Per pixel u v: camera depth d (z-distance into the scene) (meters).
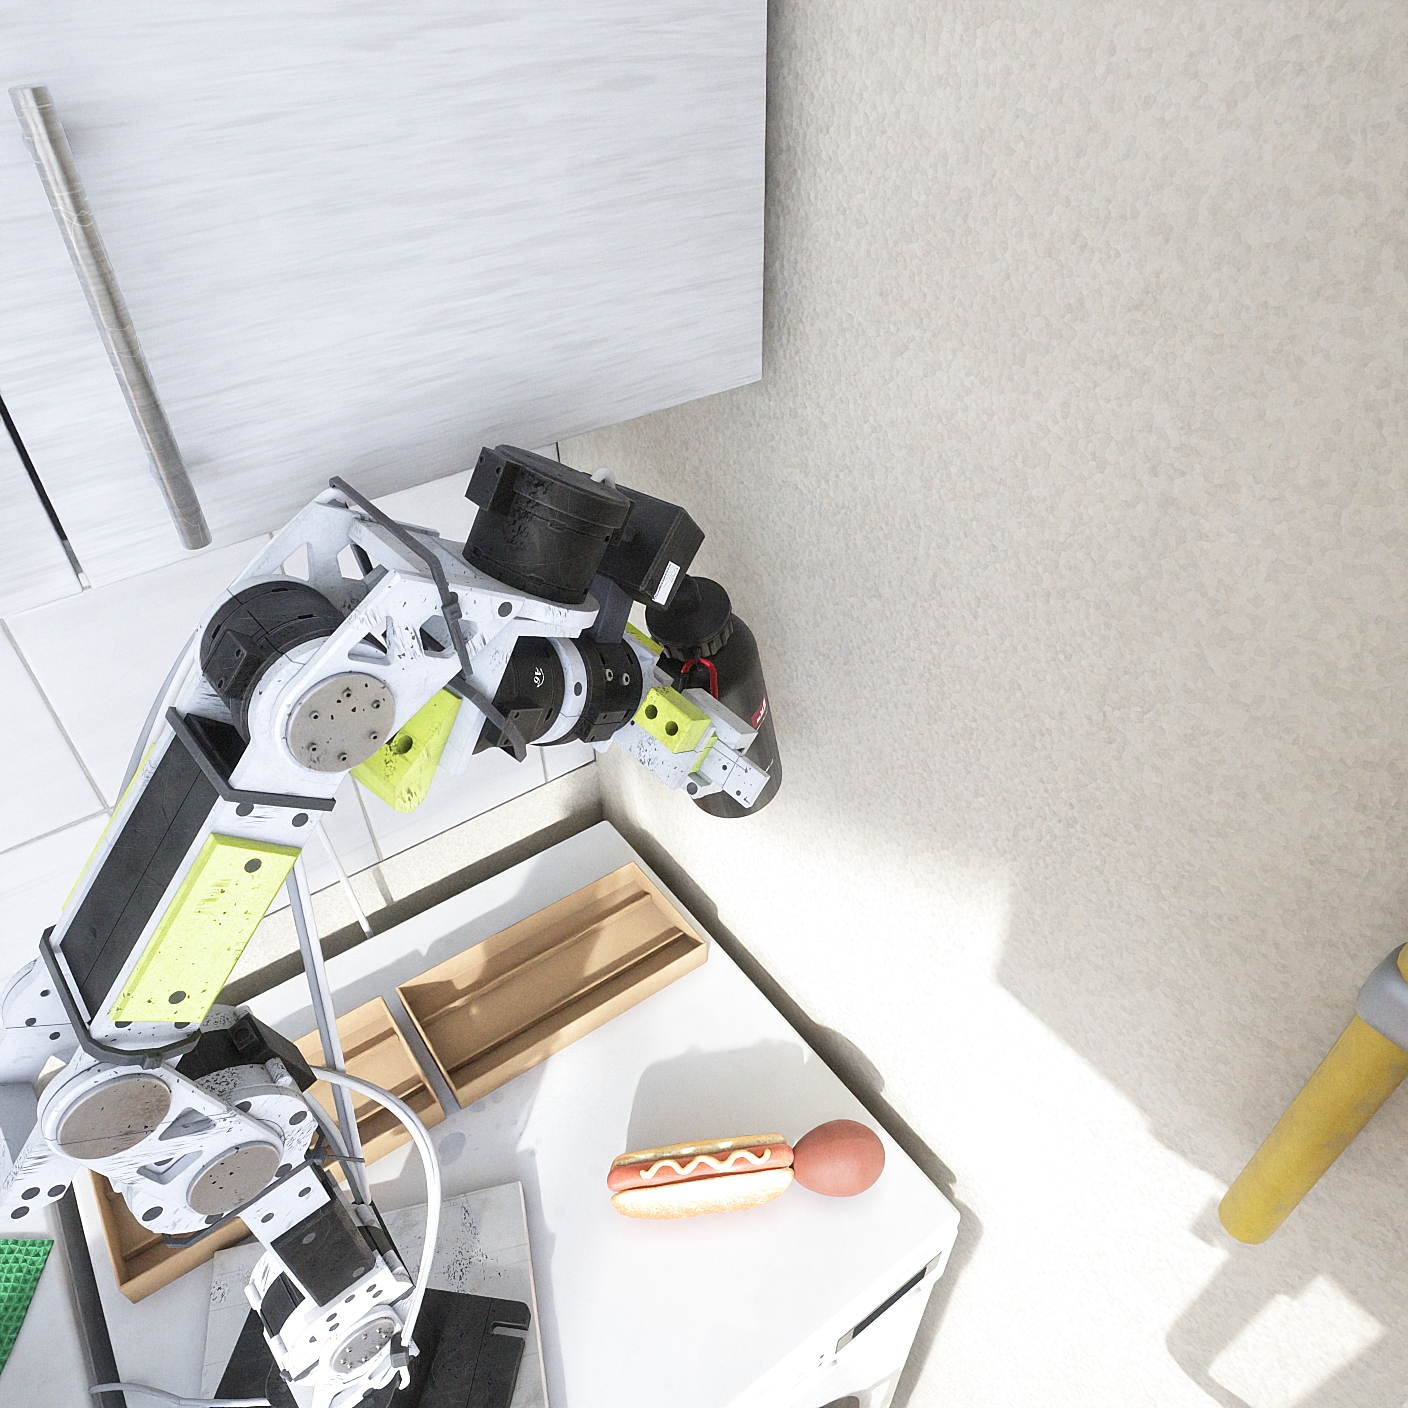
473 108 0.421
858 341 0.547
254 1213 0.478
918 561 0.578
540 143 0.445
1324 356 0.353
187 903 0.361
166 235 0.379
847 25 0.467
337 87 0.387
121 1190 0.421
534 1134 0.860
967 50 0.421
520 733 0.431
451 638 0.384
